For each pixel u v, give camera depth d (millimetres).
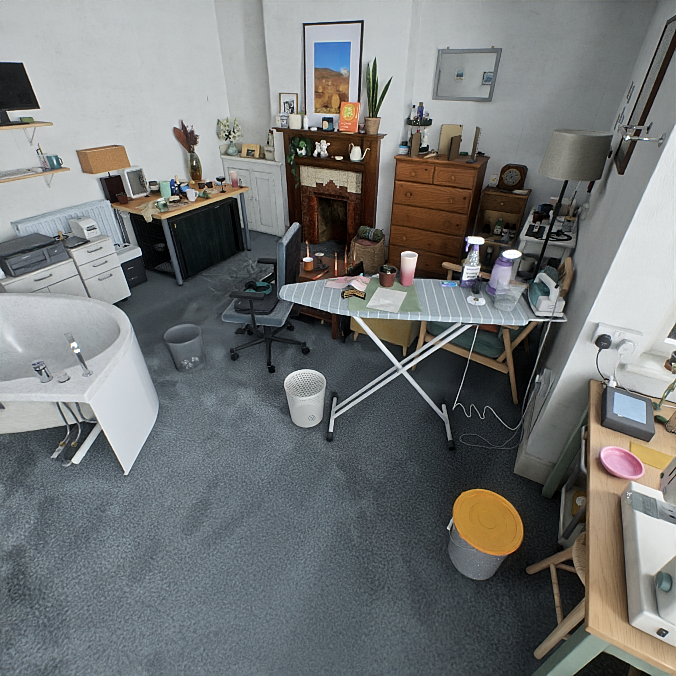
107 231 3648
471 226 3844
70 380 1776
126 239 3884
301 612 1531
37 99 3029
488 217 3792
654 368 1483
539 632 1482
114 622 1499
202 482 2012
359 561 1693
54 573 1643
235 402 2499
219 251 4203
